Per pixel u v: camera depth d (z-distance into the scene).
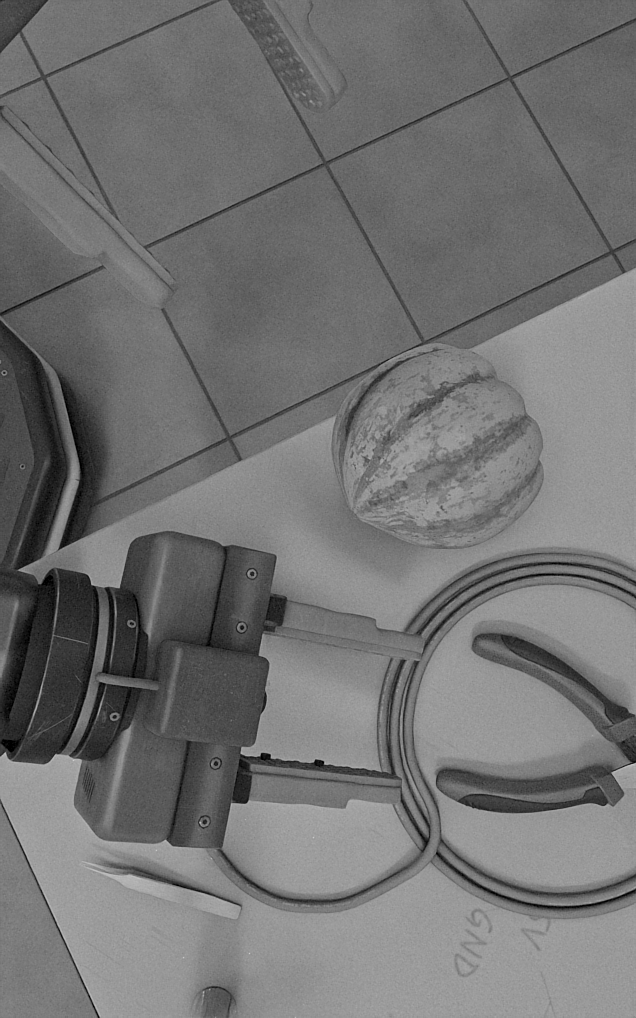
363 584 0.417
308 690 0.410
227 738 0.278
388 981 0.393
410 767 0.401
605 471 0.426
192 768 0.293
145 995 0.390
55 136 1.277
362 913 0.396
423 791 0.399
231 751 0.301
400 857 0.400
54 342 1.235
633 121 1.295
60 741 0.271
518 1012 0.392
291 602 0.330
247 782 0.314
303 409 1.227
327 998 0.391
